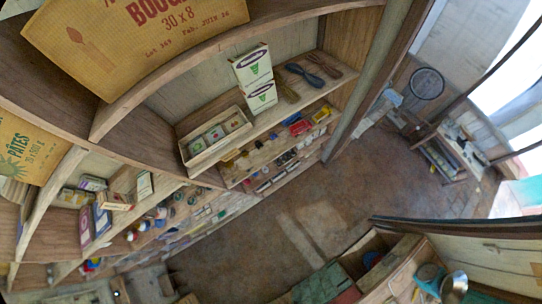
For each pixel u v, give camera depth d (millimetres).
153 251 950
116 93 188
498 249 261
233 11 205
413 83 1613
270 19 235
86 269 519
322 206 1710
